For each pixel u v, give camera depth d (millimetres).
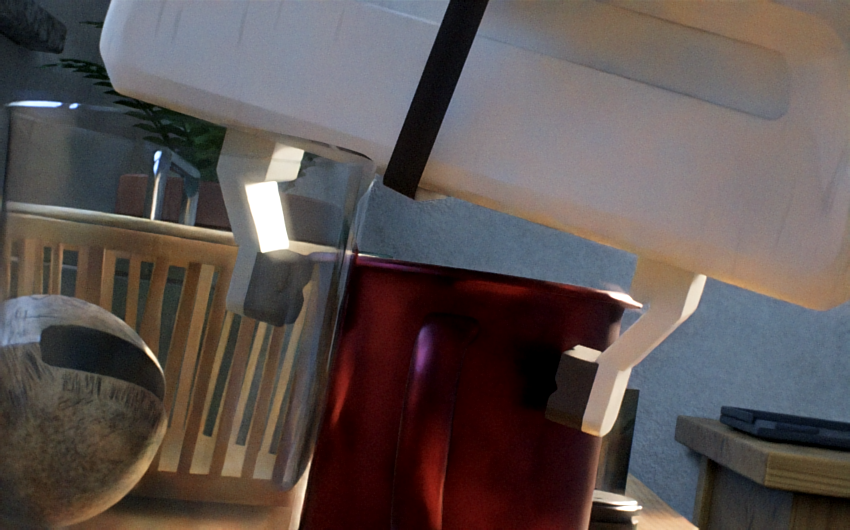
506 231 2117
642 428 2107
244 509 583
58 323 456
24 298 469
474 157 450
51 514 458
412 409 439
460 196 454
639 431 2107
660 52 438
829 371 2106
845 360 2106
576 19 444
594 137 442
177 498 554
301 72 463
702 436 1865
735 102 434
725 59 434
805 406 2105
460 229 2117
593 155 442
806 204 427
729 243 433
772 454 1487
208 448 683
